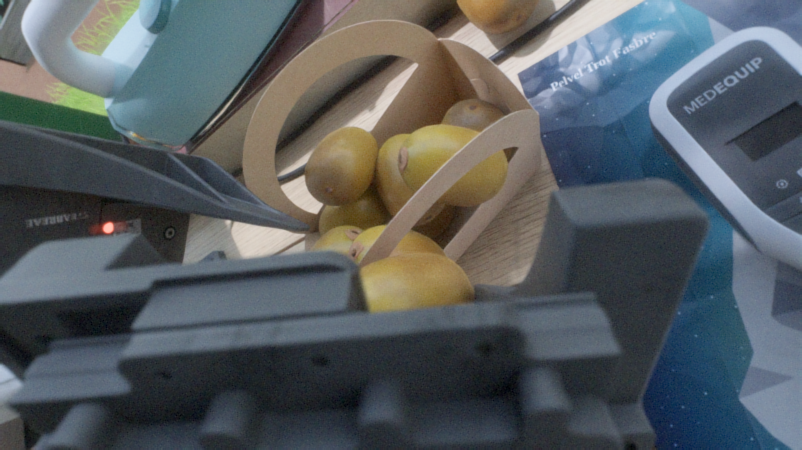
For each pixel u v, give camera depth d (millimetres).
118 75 394
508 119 219
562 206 66
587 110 298
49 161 156
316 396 56
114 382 56
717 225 254
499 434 53
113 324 67
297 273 61
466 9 310
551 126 311
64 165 159
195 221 577
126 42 387
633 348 79
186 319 56
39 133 153
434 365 52
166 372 54
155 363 51
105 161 168
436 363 52
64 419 55
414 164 229
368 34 263
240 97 416
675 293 70
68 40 351
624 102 285
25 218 167
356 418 56
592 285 69
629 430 86
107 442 56
